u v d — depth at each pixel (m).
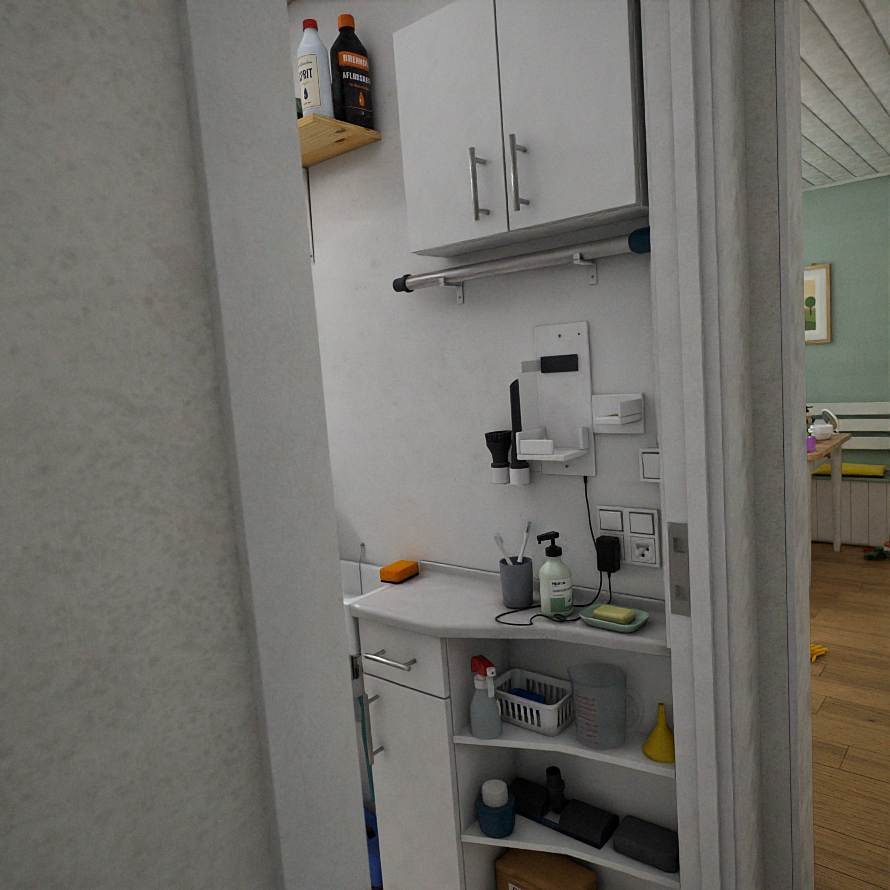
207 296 0.425
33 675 0.354
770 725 1.305
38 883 0.357
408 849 1.626
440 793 1.529
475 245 1.480
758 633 1.296
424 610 1.535
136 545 0.393
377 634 1.593
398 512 1.840
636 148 1.182
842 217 4.570
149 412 0.398
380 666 1.601
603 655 1.490
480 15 1.329
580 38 1.208
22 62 0.345
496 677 1.620
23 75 0.346
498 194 1.358
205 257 0.422
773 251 1.191
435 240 1.474
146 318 0.396
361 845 0.516
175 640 0.412
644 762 1.350
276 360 0.447
